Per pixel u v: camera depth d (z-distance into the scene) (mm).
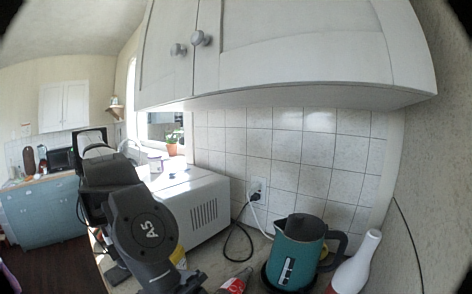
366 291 209
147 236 106
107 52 1642
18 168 719
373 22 102
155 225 117
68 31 714
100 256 378
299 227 333
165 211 130
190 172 659
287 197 555
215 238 598
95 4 596
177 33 327
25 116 781
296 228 331
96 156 176
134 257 90
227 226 683
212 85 270
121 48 1678
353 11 113
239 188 687
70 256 901
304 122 479
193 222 497
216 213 581
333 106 382
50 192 978
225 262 470
